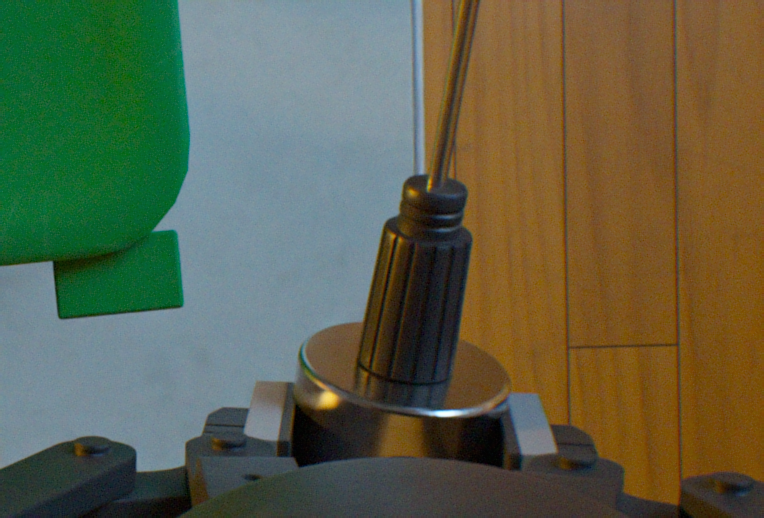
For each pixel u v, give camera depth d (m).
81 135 0.365
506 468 0.256
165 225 0.542
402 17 0.538
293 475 0.159
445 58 1.272
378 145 0.540
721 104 1.270
